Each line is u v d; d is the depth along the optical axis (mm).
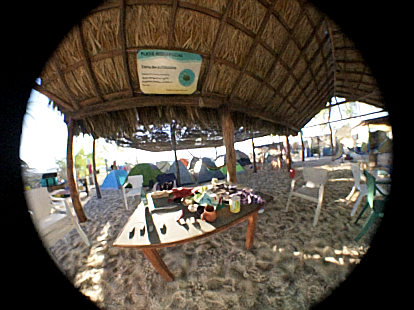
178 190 943
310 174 954
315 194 676
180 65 946
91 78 445
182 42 726
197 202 714
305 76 1236
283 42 628
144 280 249
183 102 1442
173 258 581
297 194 892
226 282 314
